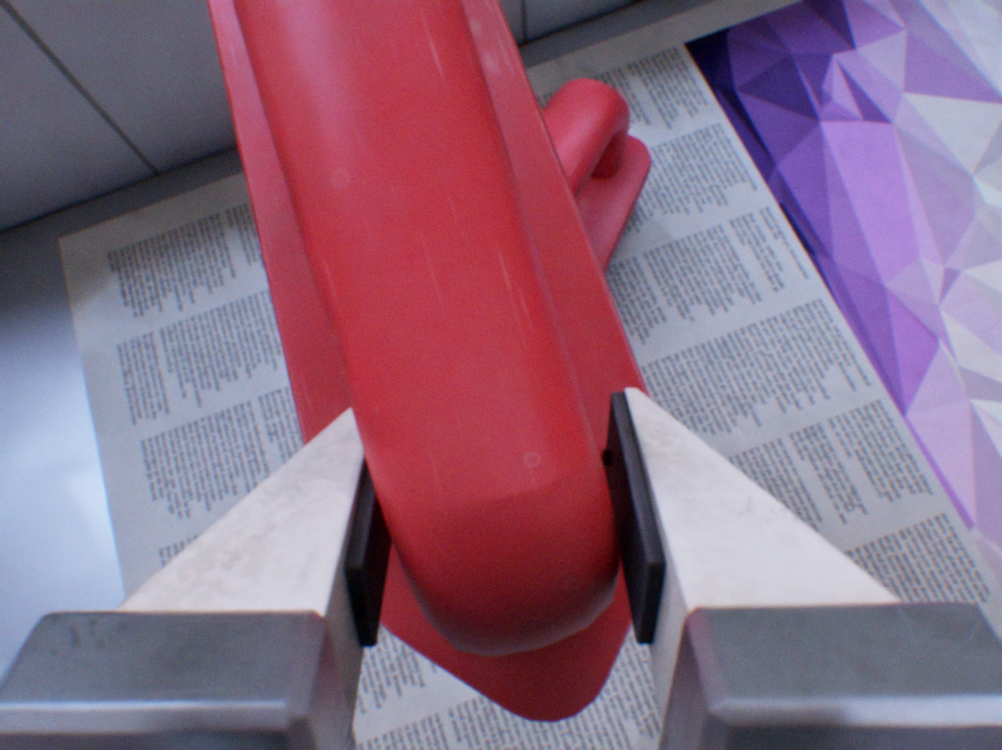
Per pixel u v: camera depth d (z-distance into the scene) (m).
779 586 0.073
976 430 0.293
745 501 0.084
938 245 0.319
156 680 0.062
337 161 0.080
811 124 0.344
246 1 0.082
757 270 0.323
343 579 0.080
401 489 0.080
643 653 0.277
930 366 0.303
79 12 0.280
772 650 0.063
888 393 0.301
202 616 0.067
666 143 0.347
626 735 0.269
